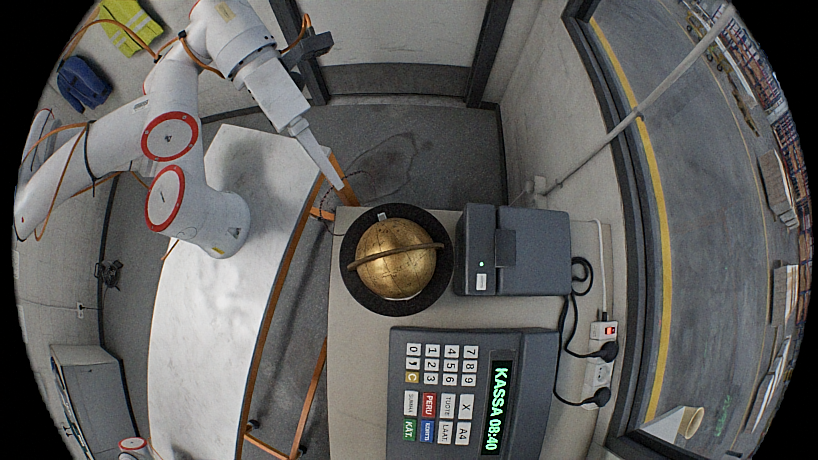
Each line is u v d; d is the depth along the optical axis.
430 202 1.529
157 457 0.416
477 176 1.557
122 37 0.456
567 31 0.652
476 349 0.473
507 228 0.452
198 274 0.527
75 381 0.566
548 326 0.551
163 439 0.437
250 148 0.578
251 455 1.255
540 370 0.441
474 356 0.472
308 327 1.416
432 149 1.582
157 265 1.458
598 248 0.579
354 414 0.519
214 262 0.532
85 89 0.529
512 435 0.421
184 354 0.493
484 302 0.560
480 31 1.054
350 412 0.520
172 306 0.512
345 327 0.551
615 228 0.570
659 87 0.325
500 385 0.455
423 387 0.482
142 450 0.294
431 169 1.561
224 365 0.494
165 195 0.338
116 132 0.159
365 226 0.434
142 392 1.272
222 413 0.472
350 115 1.623
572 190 0.791
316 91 1.488
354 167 1.562
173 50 0.198
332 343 0.545
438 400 0.472
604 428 0.468
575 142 0.750
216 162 0.573
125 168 0.301
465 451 0.442
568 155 0.804
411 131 1.602
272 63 0.251
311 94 1.512
